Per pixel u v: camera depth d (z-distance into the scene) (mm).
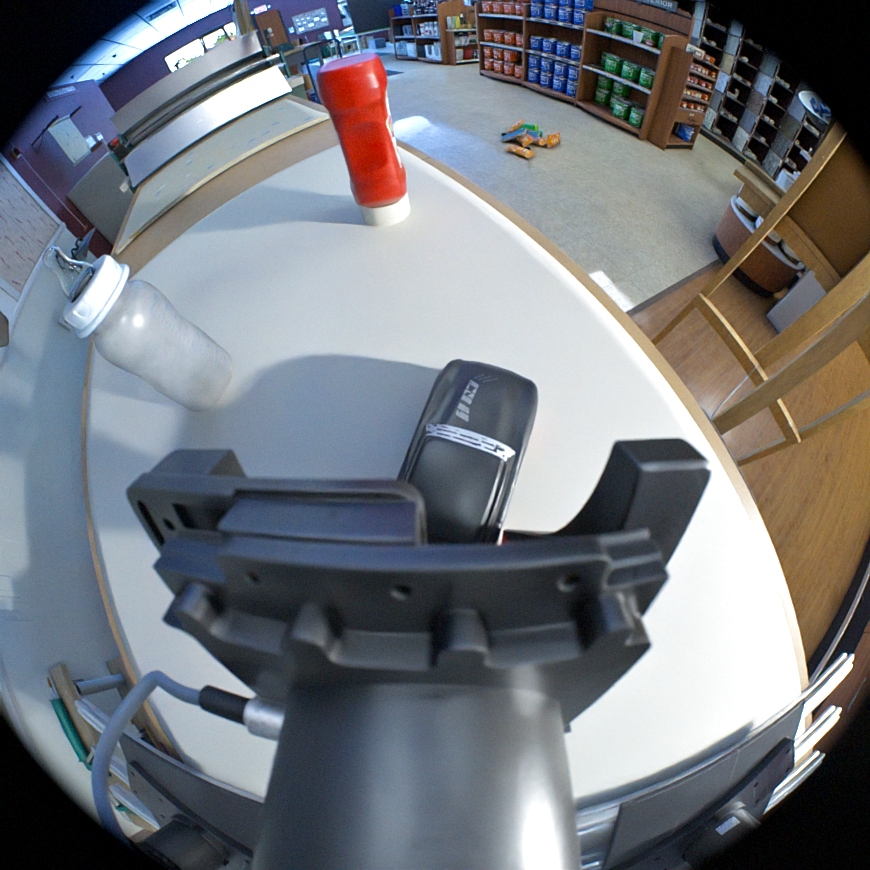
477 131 1806
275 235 297
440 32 2278
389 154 195
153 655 174
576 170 1554
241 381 239
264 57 533
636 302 1202
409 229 272
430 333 233
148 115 457
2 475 515
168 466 54
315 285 262
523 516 188
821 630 587
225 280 285
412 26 2460
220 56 421
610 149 1664
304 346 242
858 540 652
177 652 175
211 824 92
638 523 54
